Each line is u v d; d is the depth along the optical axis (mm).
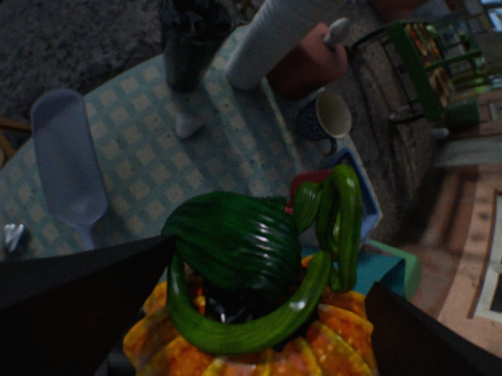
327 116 366
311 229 401
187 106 292
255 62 251
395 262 230
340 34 227
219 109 315
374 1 1790
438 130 2305
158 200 278
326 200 68
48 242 204
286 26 177
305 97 381
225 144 321
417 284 1125
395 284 260
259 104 346
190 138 297
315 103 294
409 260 1126
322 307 60
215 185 315
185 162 294
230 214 65
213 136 312
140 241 53
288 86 330
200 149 304
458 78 3569
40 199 199
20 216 182
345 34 227
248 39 223
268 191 356
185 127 273
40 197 199
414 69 951
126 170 257
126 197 258
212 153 312
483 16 1100
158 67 268
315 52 256
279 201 97
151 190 274
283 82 327
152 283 55
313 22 168
